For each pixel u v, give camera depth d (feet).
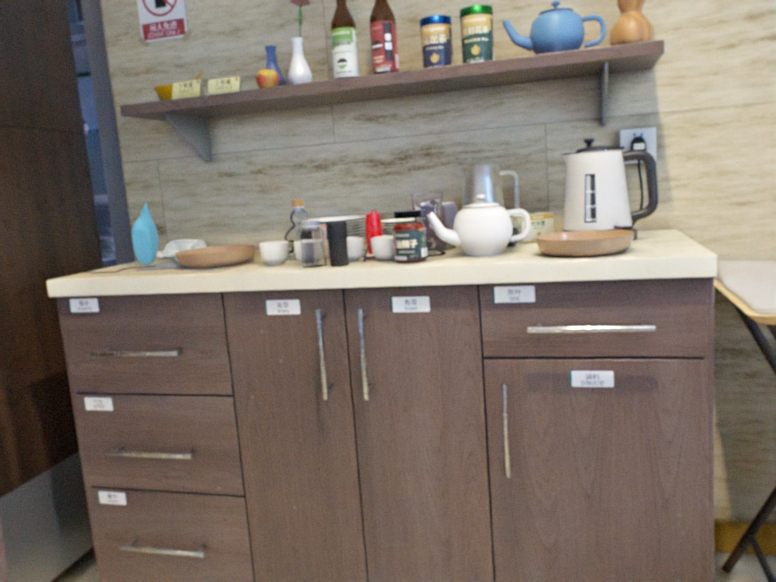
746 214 5.611
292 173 6.629
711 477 4.352
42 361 6.274
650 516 4.497
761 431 5.867
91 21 6.928
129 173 7.121
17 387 5.973
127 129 7.039
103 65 6.977
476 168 5.559
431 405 4.782
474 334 4.610
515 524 4.764
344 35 5.696
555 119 5.888
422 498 4.924
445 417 4.769
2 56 5.940
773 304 4.157
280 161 6.642
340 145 6.450
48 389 6.335
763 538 5.976
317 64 6.376
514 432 4.652
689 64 5.537
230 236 6.928
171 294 5.203
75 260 6.754
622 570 4.611
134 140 7.039
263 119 6.615
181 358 5.277
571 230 5.173
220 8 6.541
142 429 5.493
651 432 4.402
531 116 5.938
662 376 4.324
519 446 4.659
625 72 5.675
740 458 5.952
